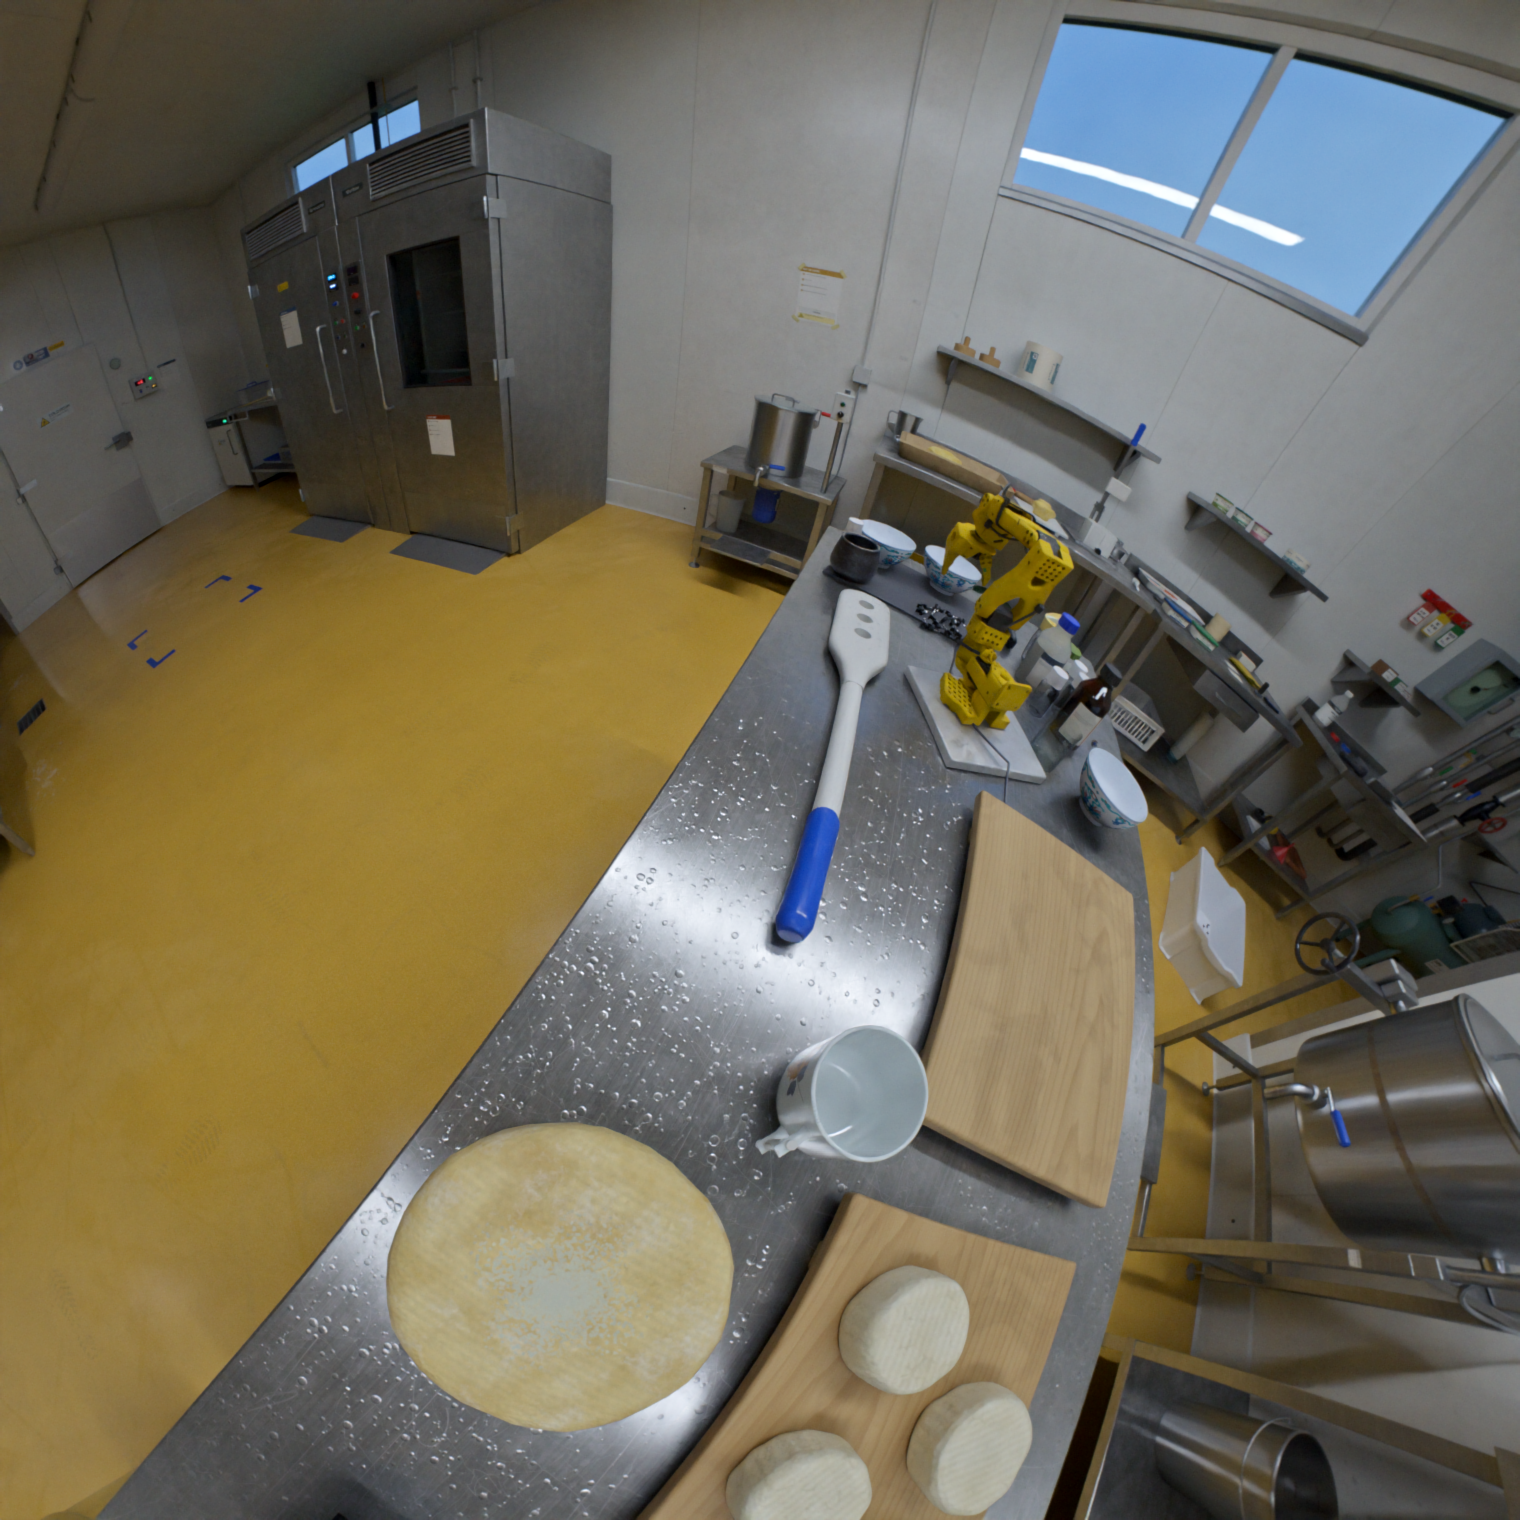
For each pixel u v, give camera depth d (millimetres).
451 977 1244
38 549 2618
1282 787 1041
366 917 1338
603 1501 138
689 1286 195
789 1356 184
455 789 1590
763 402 1656
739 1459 140
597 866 1426
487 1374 165
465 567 2429
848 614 617
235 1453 132
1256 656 911
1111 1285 157
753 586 2327
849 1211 239
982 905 359
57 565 2831
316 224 1213
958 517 1805
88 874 1400
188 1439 129
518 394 1821
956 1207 244
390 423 2130
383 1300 232
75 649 2387
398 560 2533
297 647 2090
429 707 1811
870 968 365
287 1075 1079
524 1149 243
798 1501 99
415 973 1249
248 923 1319
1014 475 1458
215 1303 700
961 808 456
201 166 1144
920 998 346
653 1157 243
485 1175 234
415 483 2391
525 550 2515
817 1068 254
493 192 976
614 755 1662
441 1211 221
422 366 2005
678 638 2041
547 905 1360
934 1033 307
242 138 1024
